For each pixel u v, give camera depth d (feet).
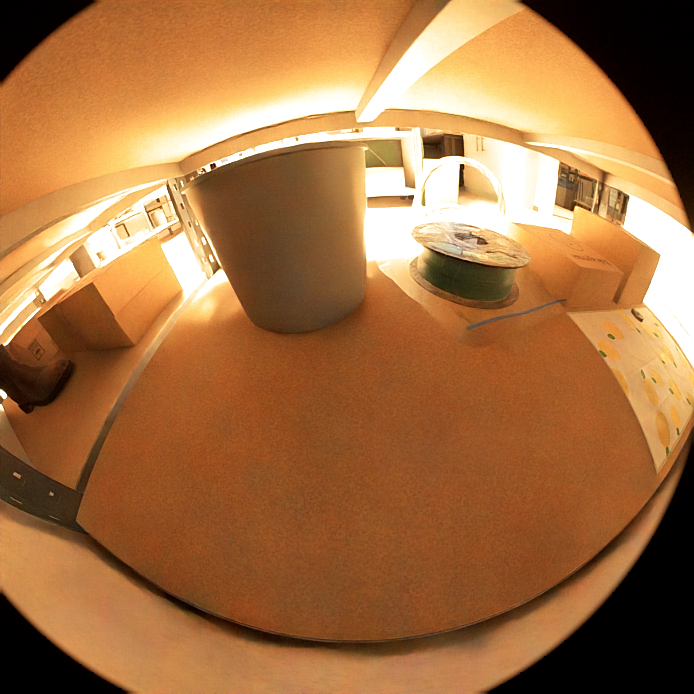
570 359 0.472
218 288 1.420
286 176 0.481
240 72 0.305
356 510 0.402
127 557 0.298
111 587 0.172
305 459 0.524
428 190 3.674
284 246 0.627
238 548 0.360
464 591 0.180
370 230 3.040
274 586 0.284
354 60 0.303
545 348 0.552
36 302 3.155
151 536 0.367
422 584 0.230
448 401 0.548
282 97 0.564
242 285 0.788
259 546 0.363
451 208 2.224
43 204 0.340
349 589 0.261
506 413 0.458
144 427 0.670
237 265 0.713
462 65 0.211
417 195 1.879
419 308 0.872
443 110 0.700
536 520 0.220
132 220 6.969
